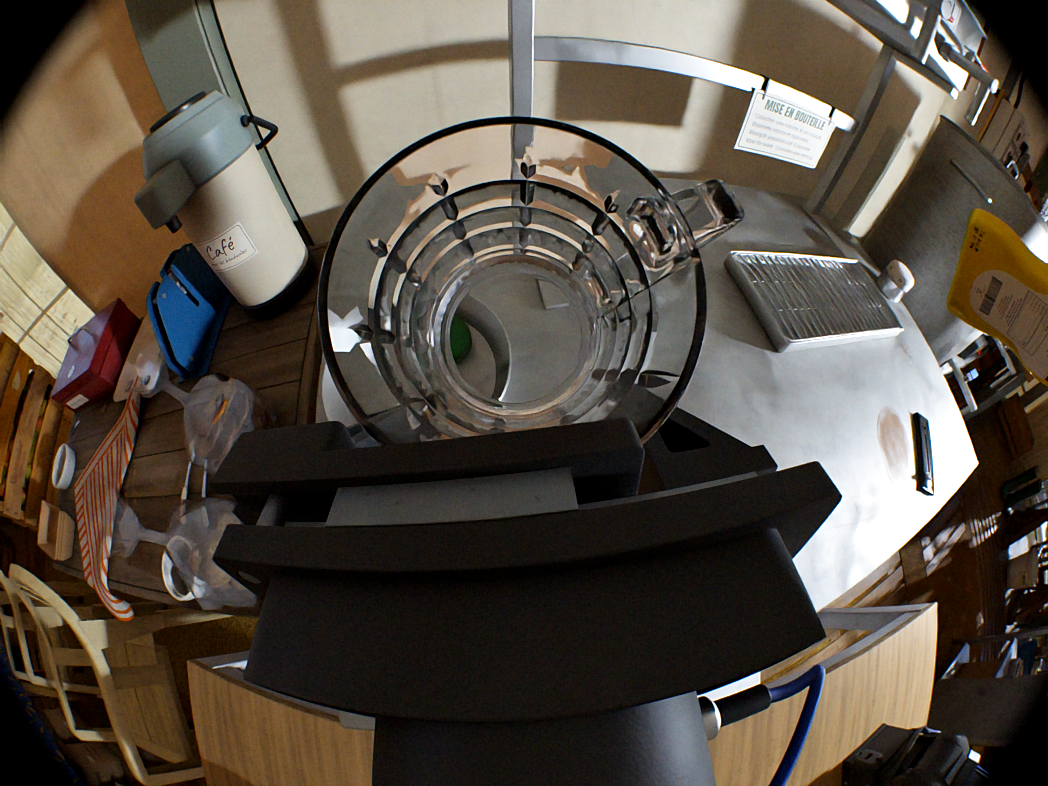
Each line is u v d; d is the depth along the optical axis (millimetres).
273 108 326
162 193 180
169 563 245
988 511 874
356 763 215
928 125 323
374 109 398
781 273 371
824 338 324
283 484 54
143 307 523
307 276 443
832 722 207
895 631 250
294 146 400
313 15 223
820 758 182
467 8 283
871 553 233
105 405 364
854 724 195
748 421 301
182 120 165
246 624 828
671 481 76
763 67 356
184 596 225
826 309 372
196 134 185
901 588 824
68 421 491
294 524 55
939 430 291
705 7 273
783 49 309
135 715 282
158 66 137
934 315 382
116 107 150
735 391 316
